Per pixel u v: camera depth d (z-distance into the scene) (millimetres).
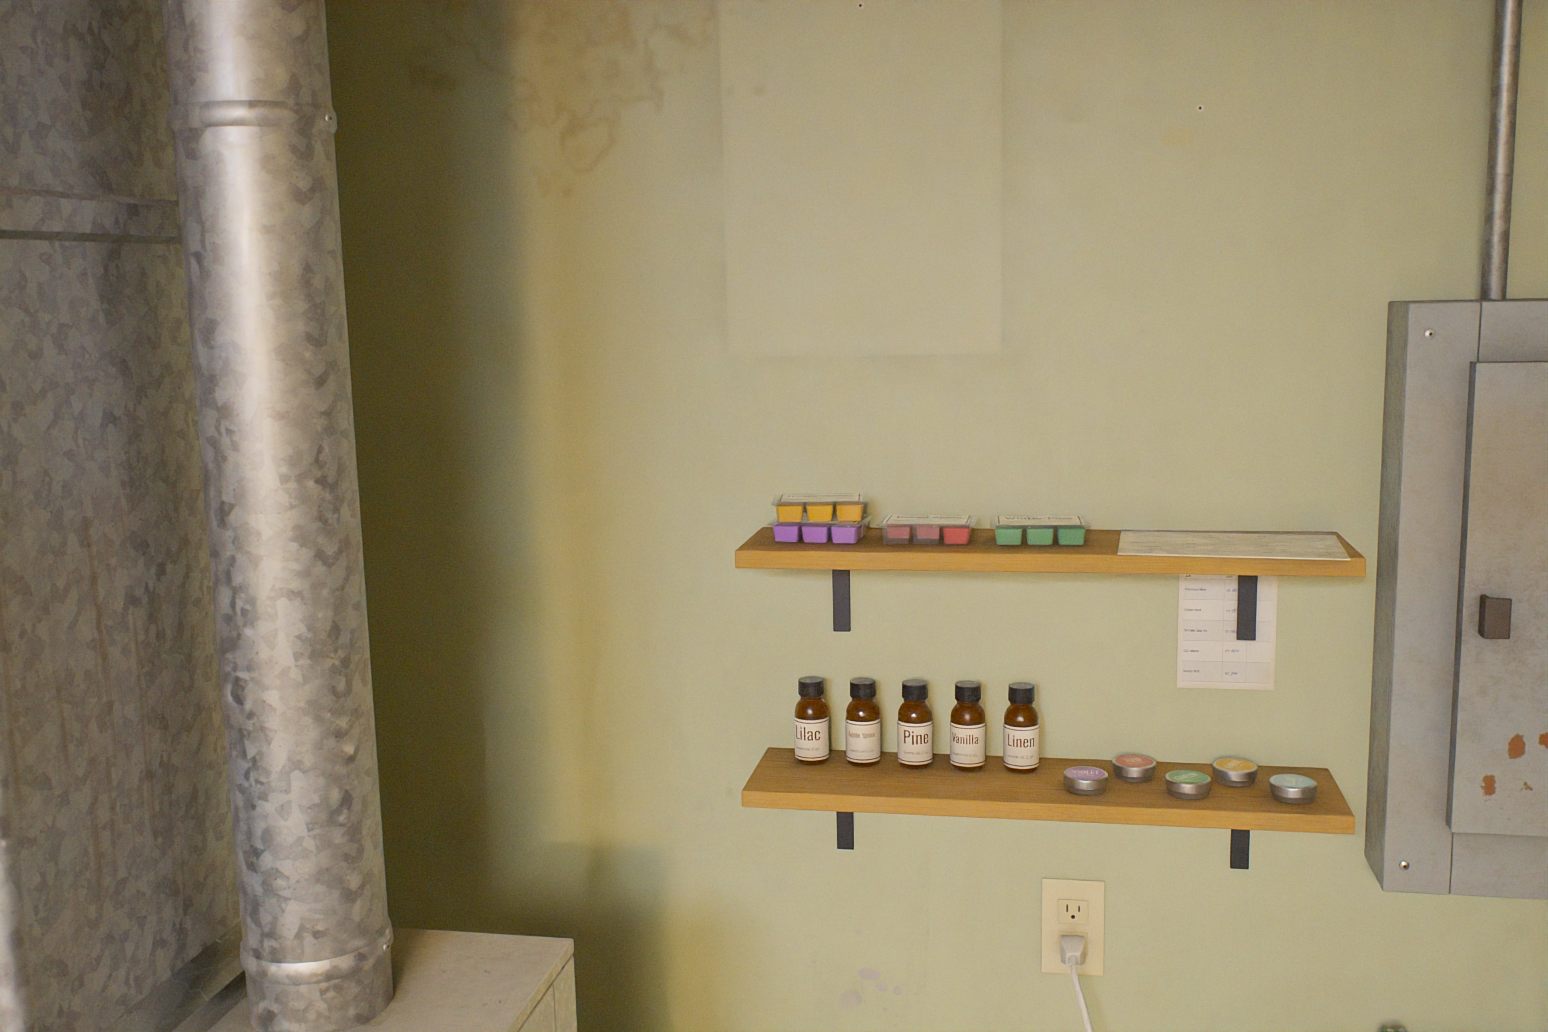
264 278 944
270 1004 1027
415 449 1727
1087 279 1556
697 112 1603
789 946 1742
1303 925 1625
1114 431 1576
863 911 1718
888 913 1712
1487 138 1463
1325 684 1578
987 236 1568
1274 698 1591
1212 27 1493
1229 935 1642
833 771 1615
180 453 1019
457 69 1644
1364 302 1509
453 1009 1063
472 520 1729
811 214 1598
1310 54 1480
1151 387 1562
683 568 1690
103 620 934
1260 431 1548
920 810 1528
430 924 1826
